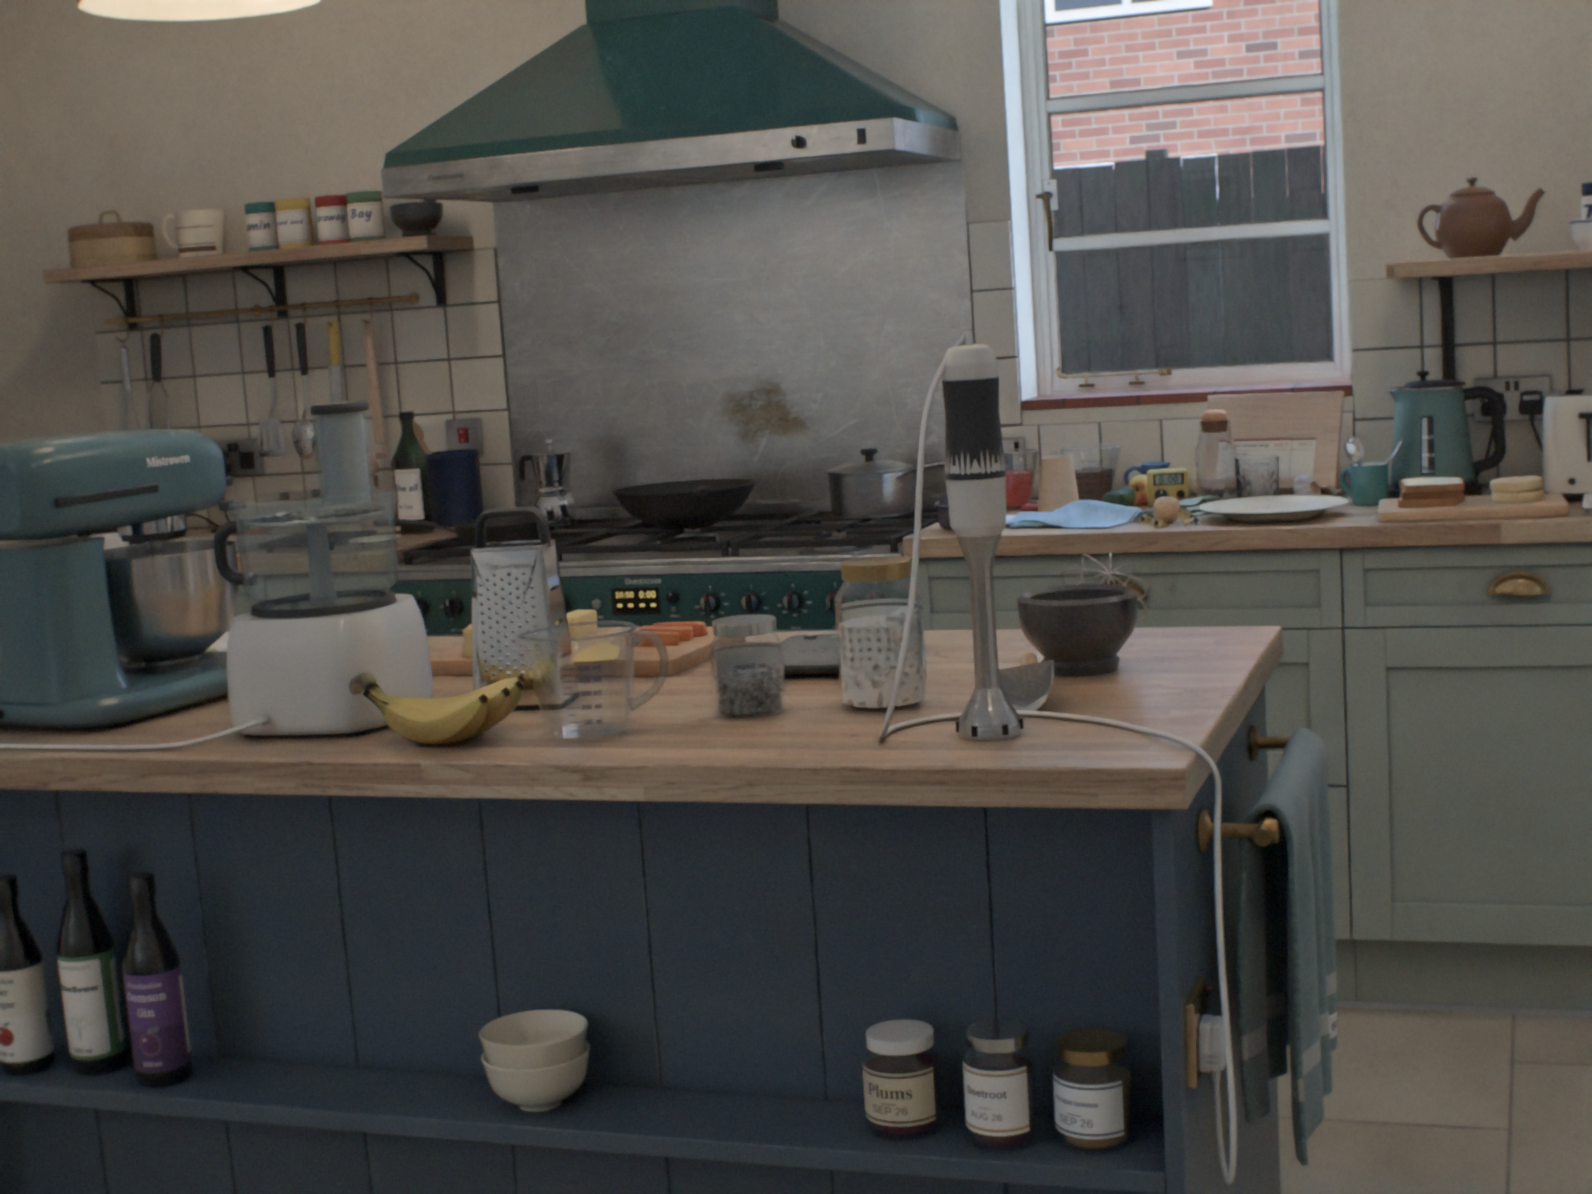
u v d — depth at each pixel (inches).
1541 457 162.61
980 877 86.29
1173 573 150.51
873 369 179.56
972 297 175.56
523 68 170.99
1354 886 149.37
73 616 98.91
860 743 84.41
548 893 93.08
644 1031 92.58
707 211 182.26
